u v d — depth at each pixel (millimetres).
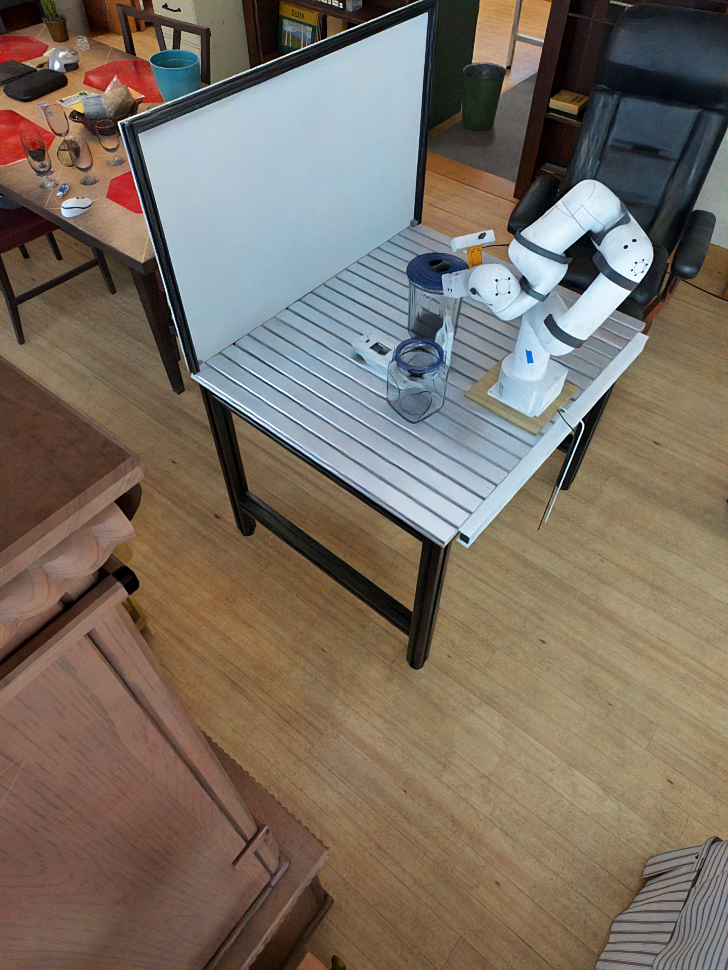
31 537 213
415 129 1831
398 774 1723
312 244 1740
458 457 1461
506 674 1896
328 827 1643
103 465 231
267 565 2116
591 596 2059
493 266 1290
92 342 2796
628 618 2013
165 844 531
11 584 221
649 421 2540
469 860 1602
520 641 1961
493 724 1806
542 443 1494
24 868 369
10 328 2847
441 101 4045
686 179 2510
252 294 1659
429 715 1819
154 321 2301
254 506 1987
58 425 242
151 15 2751
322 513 2248
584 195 1178
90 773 374
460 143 3991
